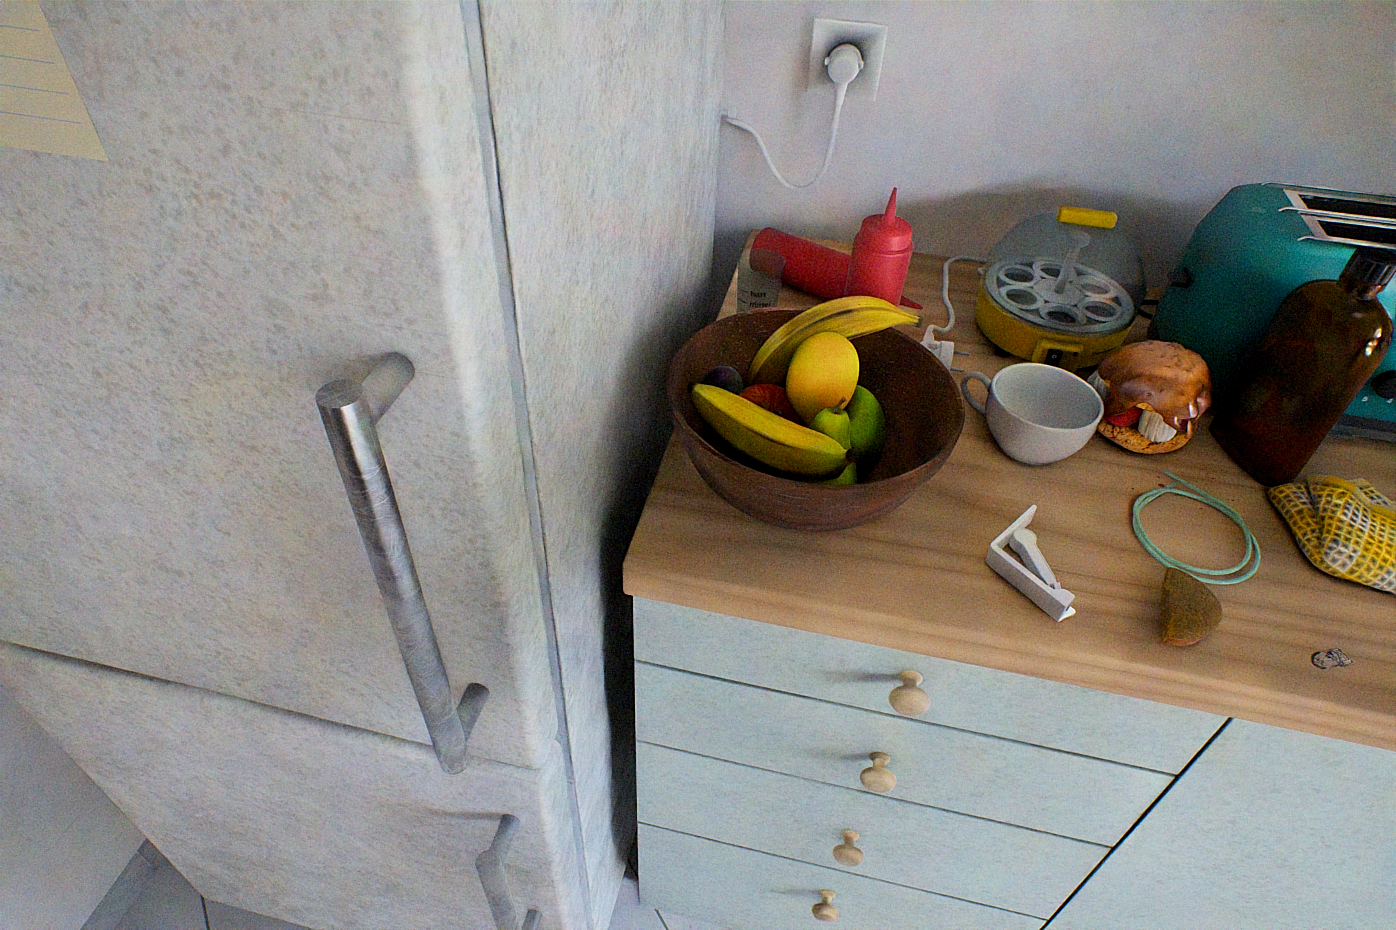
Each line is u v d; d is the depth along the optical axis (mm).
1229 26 843
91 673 796
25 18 350
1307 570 695
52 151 391
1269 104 880
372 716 711
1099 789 776
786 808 935
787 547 694
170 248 416
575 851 911
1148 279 1032
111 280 440
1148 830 803
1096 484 763
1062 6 864
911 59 930
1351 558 671
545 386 541
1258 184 818
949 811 864
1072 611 650
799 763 864
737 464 610
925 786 840
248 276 417
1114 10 856
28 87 371
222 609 648
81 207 411
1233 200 801
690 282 971
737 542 696
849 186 1042
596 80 529
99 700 828
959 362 897
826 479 630
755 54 964
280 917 1222
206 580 624
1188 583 657
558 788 777
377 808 849
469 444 461
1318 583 685
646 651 792
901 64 936
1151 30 860
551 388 553
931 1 888
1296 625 652
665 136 730
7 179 410
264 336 442
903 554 693
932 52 921
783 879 1061
